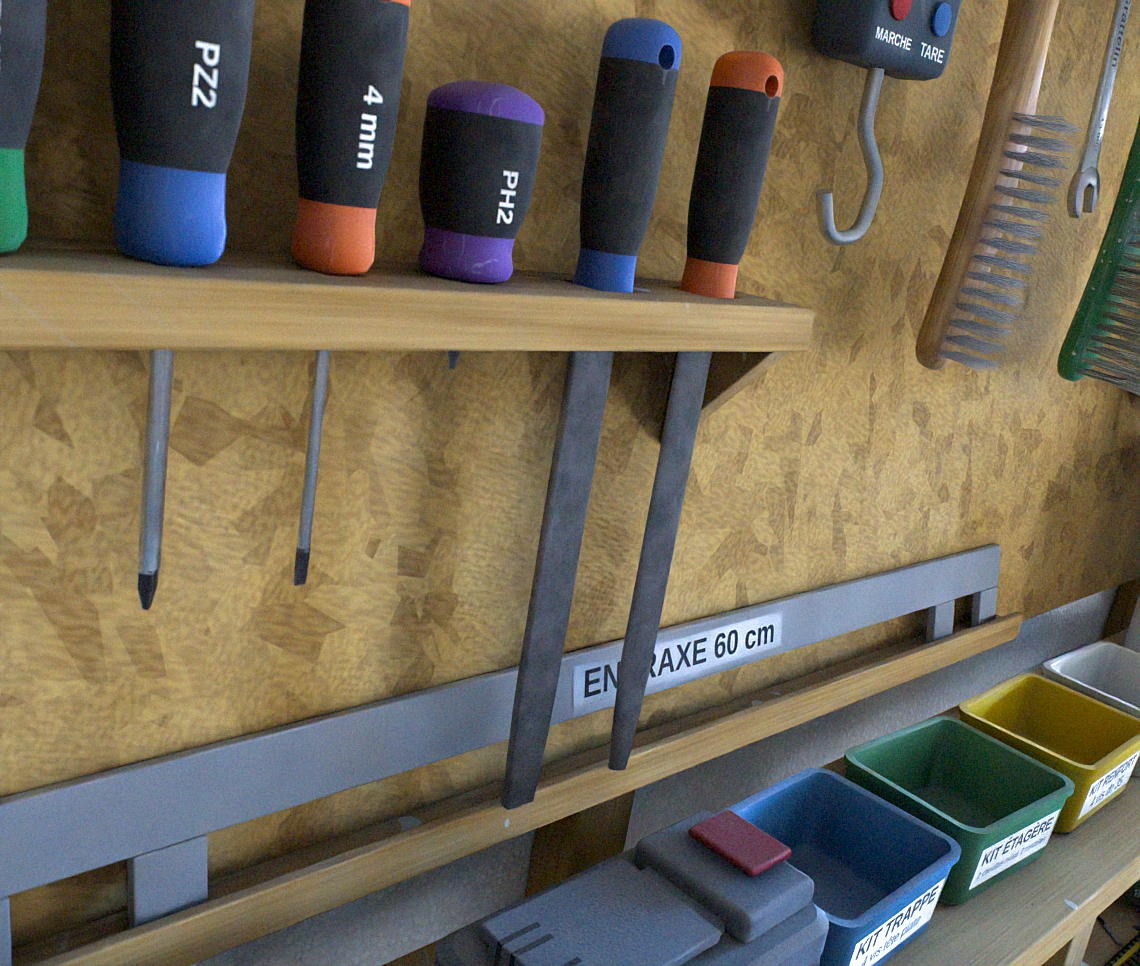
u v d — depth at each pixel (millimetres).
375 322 307
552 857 591
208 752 378
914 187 584
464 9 366
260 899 389
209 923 376
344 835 440
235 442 357
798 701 613
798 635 621
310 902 405
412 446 407
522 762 453
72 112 295
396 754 434
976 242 553
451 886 571
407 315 314
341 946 529
